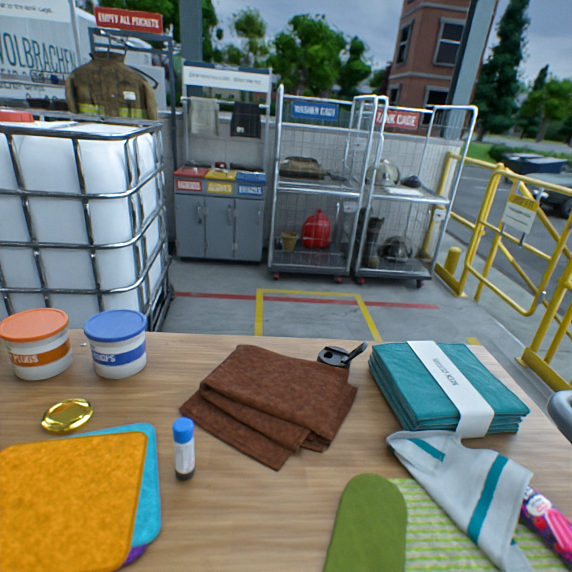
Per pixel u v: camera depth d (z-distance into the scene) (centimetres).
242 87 315.5
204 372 72.9
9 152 136.2
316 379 69.1
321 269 314.1
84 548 42.4
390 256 349.6
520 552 46.8
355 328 260.7
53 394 64.1
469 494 53.2
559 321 342.1
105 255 160.9
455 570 44.3
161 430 59.4
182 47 307.9
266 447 57.6
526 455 61.6
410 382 66.7
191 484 51.6
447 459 58.7
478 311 302.4
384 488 52.4
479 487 53.6
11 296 163.1
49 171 142.6
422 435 61.2
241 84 314.5
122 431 57.7
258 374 68.8
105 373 68.1
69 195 144.0
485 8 309.1
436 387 65.8
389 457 58.7
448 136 353.4
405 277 322.0
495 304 589.7
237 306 273.3
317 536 46.8
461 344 79.7
